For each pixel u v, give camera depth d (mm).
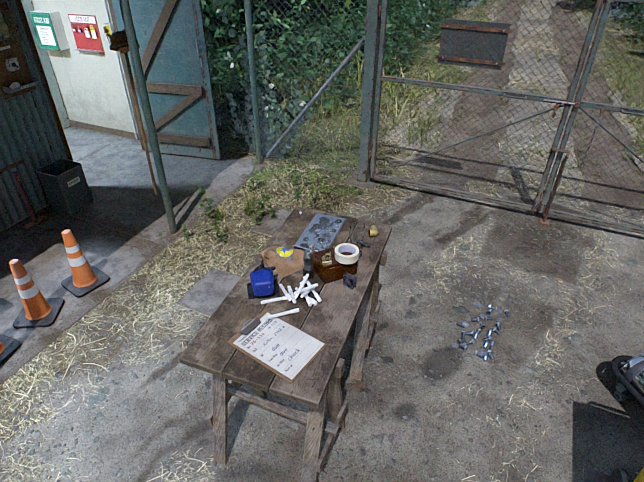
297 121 4615
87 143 5421
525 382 2580
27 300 2907
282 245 2321
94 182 4602
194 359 1722
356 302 1972
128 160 5017
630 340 2825
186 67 4457
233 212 4114
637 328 2907
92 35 4885
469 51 3533
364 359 2732
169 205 3669
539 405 2455
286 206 4192
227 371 1675
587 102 3337
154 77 4613
